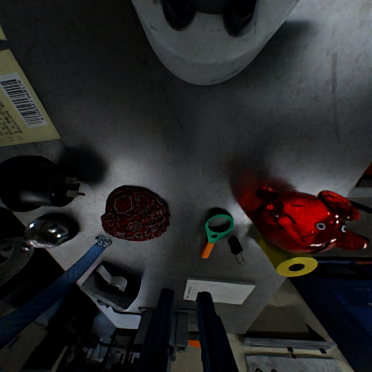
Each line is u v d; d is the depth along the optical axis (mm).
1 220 1195
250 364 1144
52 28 124
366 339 1035
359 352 1078
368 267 1620
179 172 195
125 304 318
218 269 326
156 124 163
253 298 403
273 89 141
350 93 140
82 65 136
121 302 315
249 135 165
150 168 193
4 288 1266
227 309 454
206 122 159
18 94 151
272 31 90
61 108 157
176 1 78
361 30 117
